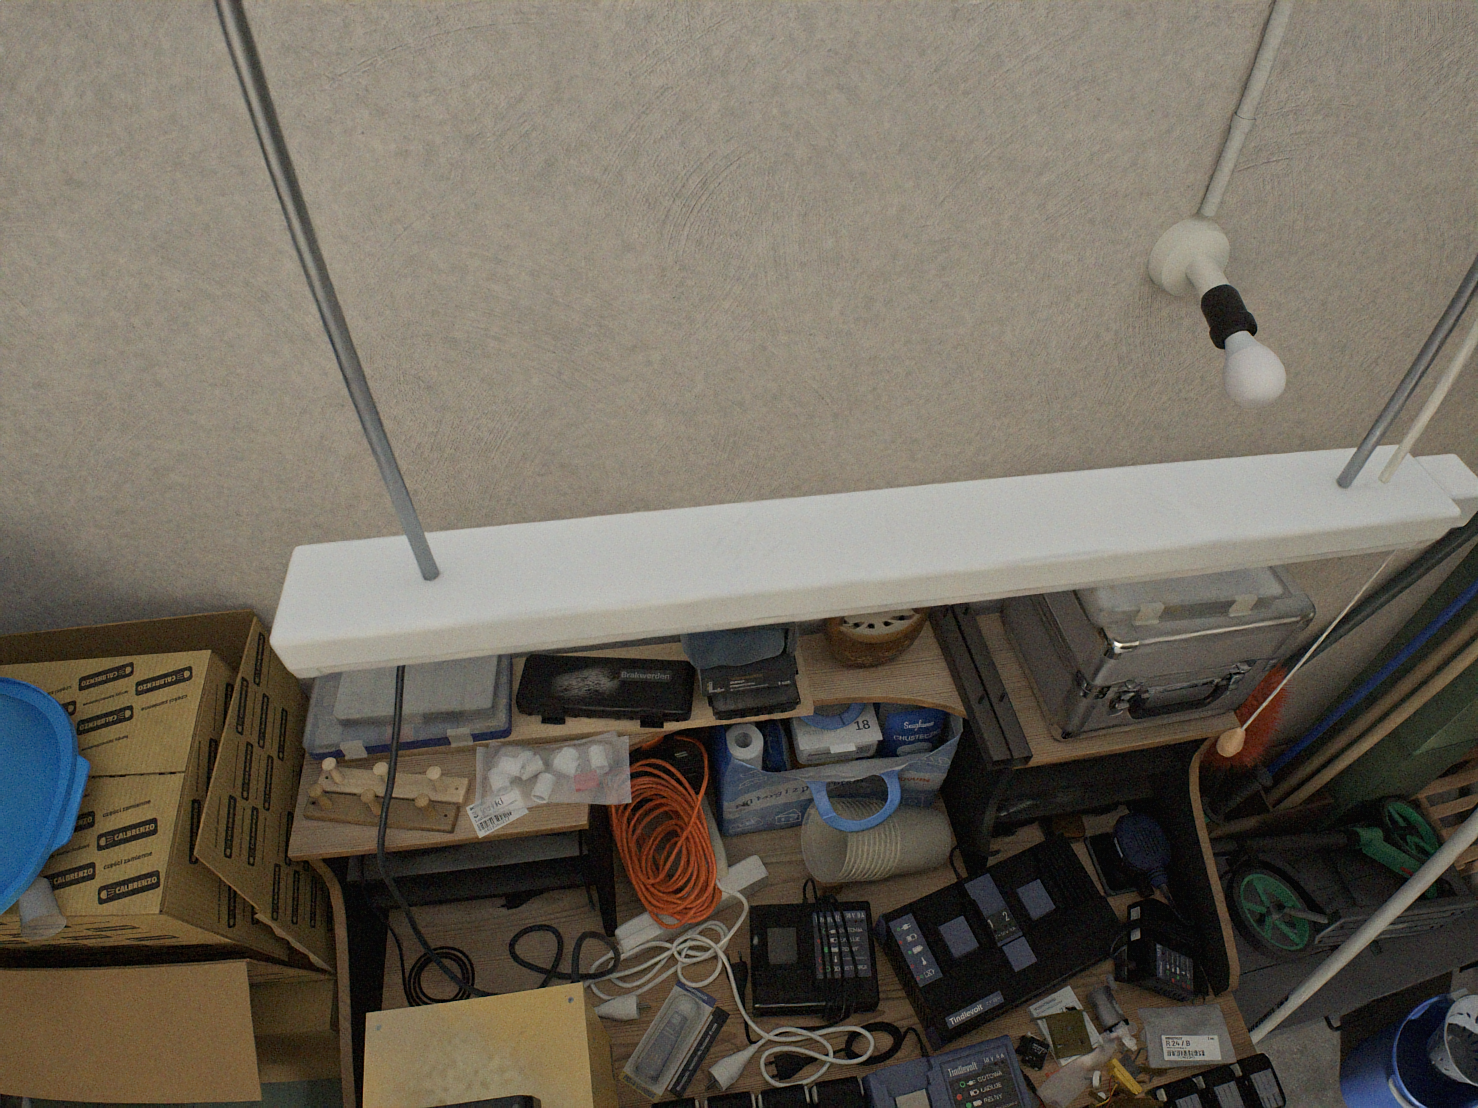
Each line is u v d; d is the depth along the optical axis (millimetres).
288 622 352
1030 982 1188
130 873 822
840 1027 1204
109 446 852
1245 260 900
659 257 802
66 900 799
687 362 898
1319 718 1919
